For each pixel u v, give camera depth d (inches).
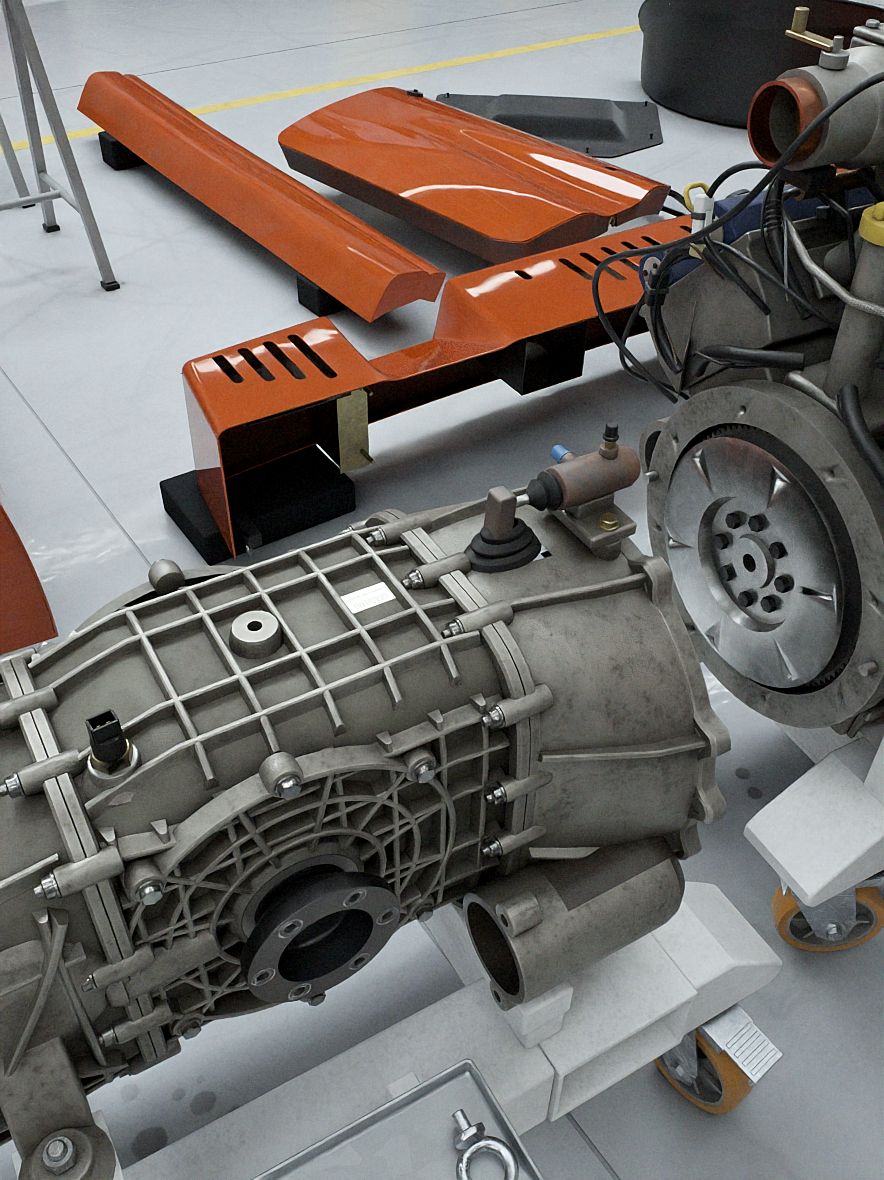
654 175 130.99
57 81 154.68
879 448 37.35
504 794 31.41
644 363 96.78
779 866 47.22
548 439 87.32
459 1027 38.42
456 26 179.99
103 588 72.87
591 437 87.65
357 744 28.79
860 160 37.56
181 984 30.62
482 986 39.61
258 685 28.74
